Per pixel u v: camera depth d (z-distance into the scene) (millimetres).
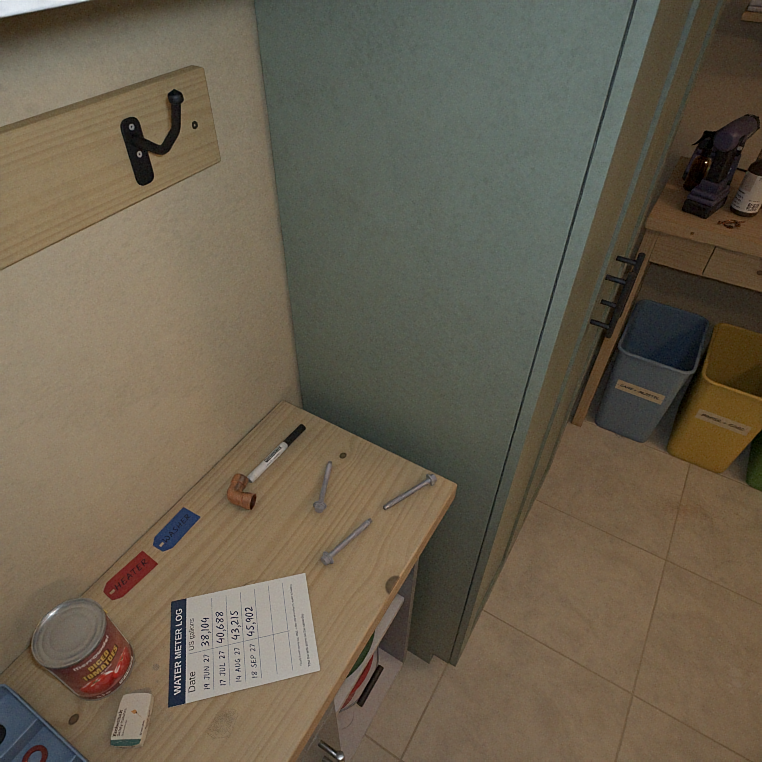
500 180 586
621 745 1392
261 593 743
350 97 621
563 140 528
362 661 1067
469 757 1372
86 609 620
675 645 1569
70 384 606
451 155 598
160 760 608
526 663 1531
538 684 1493
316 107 652
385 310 793
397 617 1259
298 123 680
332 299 840
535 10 477
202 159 620
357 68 596
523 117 535
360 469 895
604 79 481
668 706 1457
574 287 633
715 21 939
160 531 810
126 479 738
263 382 938
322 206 739
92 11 482
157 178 578
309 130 677
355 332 857
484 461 878
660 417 1989
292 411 986
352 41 581
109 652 617
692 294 2092
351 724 1318
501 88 530
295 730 629
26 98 463
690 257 1569
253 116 691
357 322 841
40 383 574
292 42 618
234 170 697
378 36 563
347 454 917
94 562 744
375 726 1418
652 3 434
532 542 1800
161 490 810
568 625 1607
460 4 506
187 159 602
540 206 579
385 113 610
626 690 1485
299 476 884
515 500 1184
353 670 1052
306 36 605
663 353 2178
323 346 921
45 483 626
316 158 697
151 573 764
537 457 1255
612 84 490
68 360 592
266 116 710
